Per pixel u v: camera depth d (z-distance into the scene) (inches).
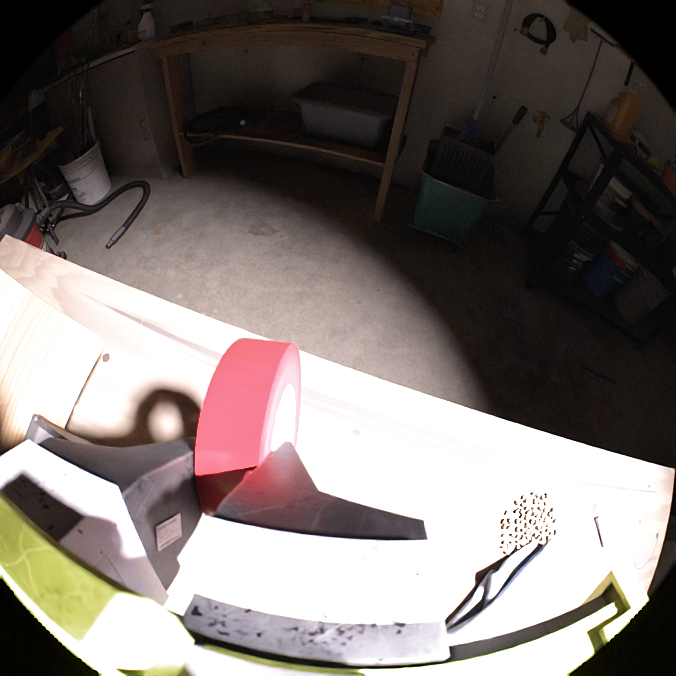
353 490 9.16
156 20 33.02
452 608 7.17
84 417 9.13
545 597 6.80
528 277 52.38
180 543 2.61
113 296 11.68
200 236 52.06
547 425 40.51
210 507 3.14
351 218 56.57
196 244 51.11
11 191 47.79
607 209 35.50
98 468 2.08
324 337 44.59
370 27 27.00
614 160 25.23
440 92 42.24
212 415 3.19
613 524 8.19
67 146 48.08
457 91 40.75
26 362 7.03
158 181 60.22
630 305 46.37
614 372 46.17
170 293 46.02
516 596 6.60
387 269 51.35
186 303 45.39
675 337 54.79
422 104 45.74
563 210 42.99
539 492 9.22
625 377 45.88
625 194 30.91
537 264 52.23
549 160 43.70
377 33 25.25
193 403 10.00
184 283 47.08
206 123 51.41
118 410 9.50
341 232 54.55
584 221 38.73
